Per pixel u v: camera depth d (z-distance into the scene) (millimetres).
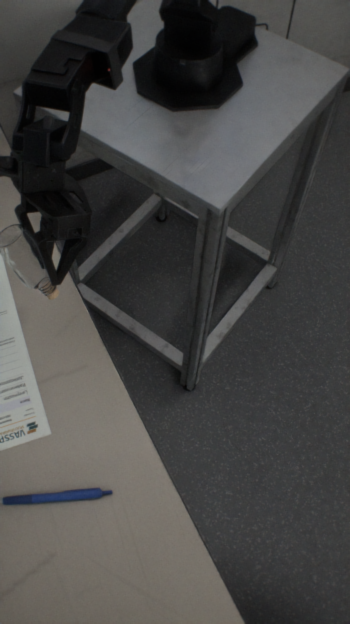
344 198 2014
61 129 536
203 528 1458
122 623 568
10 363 712
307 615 1350
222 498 1498
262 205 1989
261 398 1639
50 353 720
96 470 649
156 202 1812
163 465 653
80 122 542
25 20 1425
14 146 535
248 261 1872
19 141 531
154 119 1001
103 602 578
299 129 1033
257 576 1398
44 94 517
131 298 1797
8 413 679
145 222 1944
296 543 1439
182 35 967
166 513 626
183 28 954
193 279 1129
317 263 1872
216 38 996
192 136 981
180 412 1616
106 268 1851
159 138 977
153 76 1047
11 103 1629
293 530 1456
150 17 1160
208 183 927
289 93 1044
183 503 633
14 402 686
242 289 1819
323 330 1750
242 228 1938
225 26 1061
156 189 980
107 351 725
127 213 1963
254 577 1397
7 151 892
